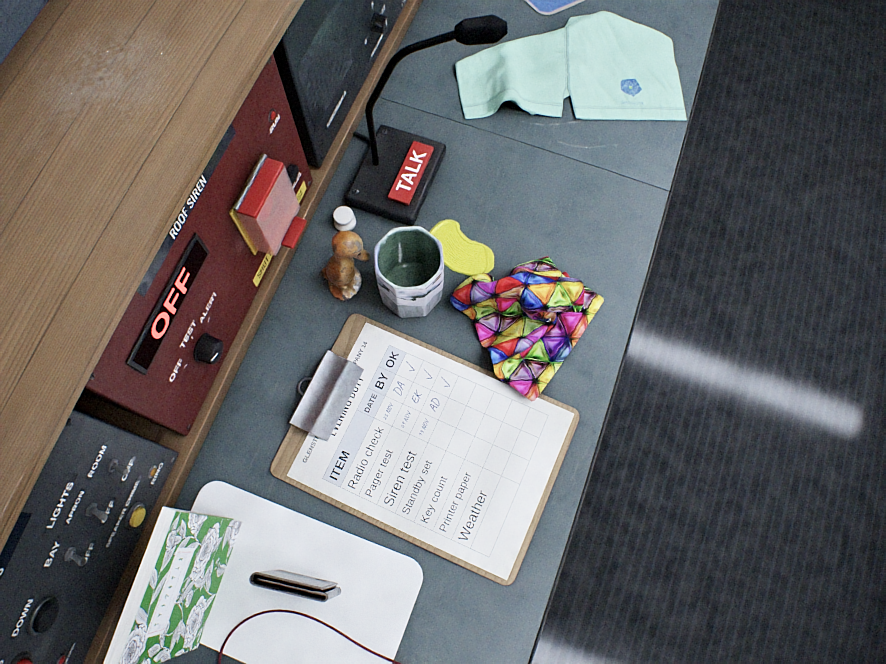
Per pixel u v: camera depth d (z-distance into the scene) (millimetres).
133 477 656
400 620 717
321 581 699
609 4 1011
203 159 564
